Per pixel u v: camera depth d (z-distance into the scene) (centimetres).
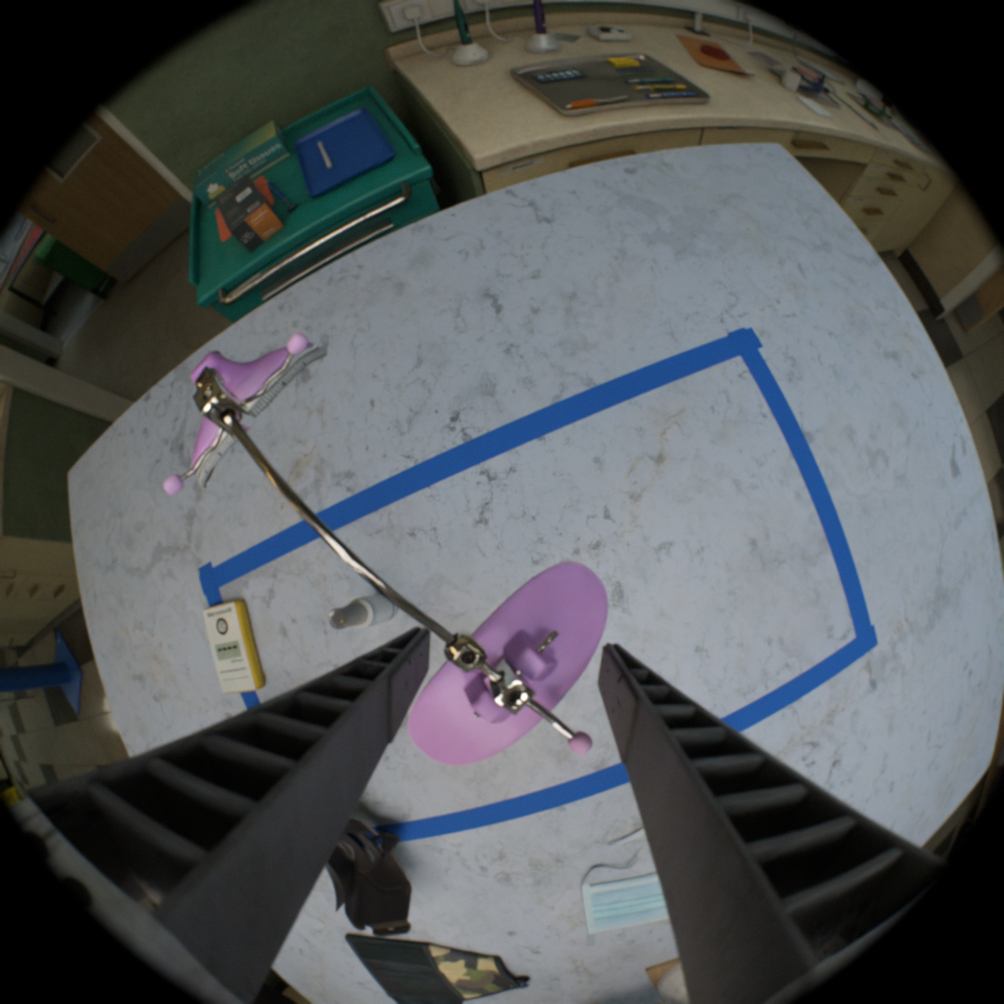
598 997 35.1
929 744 33.5
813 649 39.2
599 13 53.8
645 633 42.2
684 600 42.1
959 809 83.5
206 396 9.8
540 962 37.8
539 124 53.6
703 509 42.8
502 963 38.0
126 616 51.4
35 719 168.9
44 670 140.0
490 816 41.9
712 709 40.3
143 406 55.2
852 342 41.9
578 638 12.8
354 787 6.8
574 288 47.3
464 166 60.2
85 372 183.3
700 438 43.6
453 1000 36.5
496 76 57.0
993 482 108.3
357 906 35.1
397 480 47.4
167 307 174.4
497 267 48.9
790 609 40.2
